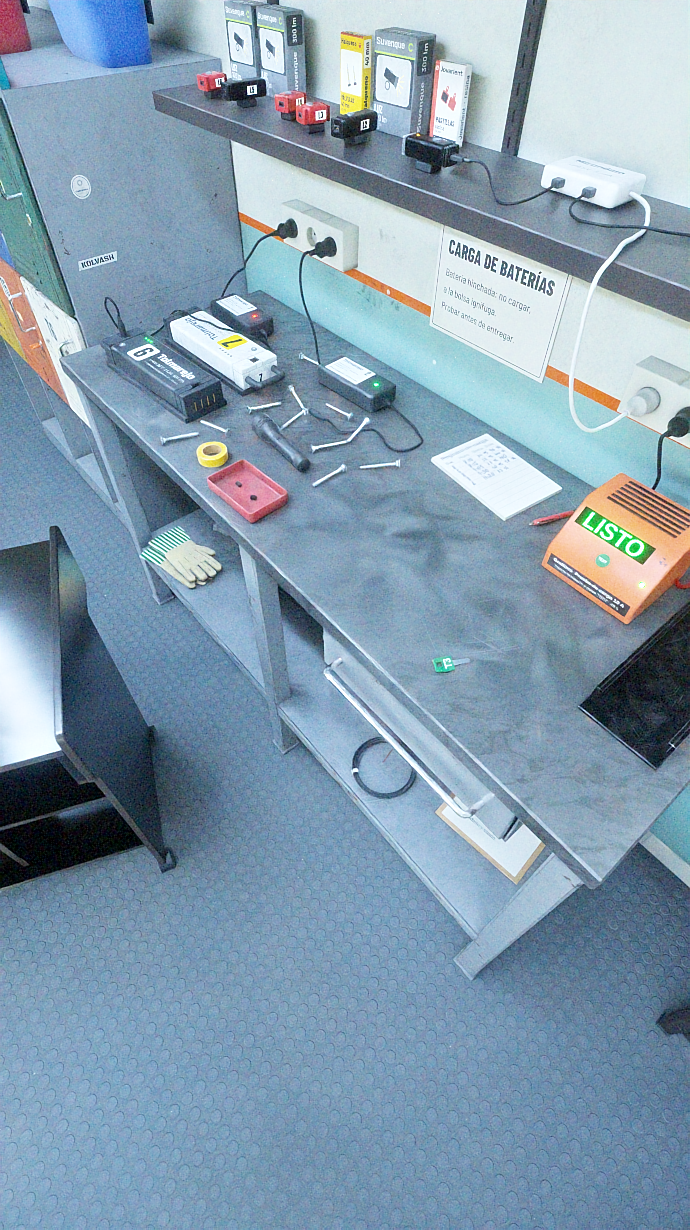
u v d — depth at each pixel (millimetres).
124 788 1261
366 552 1034
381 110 1006
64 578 1134
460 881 1280
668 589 981
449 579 995
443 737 833
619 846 722
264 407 1302
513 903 970
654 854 1578
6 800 1215
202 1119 1249
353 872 1557
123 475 1699
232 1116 1252
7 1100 1268
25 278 1664
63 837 1469
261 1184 1187
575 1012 1366
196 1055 1316
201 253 1593
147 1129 1239
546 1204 1169
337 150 959
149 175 1402
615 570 916
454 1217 1158
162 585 2072
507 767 786
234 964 1426
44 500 2477
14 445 2714
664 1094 1274
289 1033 1341
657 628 930
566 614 948
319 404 1321
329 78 1155
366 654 901
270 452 1212
